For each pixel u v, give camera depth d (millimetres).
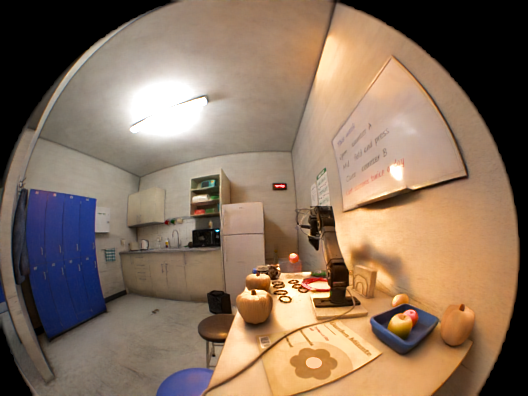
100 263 1726
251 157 2488
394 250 497
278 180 2510
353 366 208
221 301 1770
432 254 275
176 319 1679
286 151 2435
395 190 387
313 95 908
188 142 1898
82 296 1037
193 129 1594
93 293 1252
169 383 378
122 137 1176
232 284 2075
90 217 1225
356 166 691
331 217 653
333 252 552
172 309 1955
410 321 208
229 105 1225
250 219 1971
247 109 1327
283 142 2133
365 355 227
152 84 576
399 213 442
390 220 509
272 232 2613
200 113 1287
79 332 768
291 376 222
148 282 2268
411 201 356
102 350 732
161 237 2738
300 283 852
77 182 1017
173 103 979
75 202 905
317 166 1356
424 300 296
